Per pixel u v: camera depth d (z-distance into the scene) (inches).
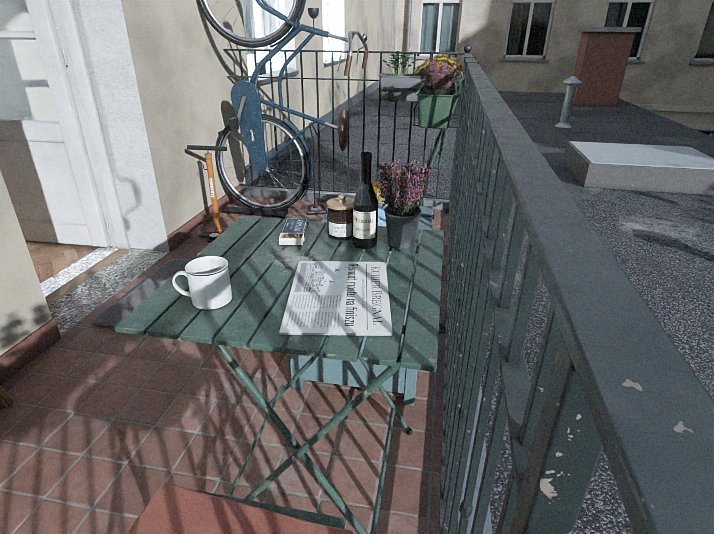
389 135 224.14
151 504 31.08
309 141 211.12
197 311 35.78
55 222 109.86
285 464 39.46
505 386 17.49
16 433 60.80
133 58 91.58
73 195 105.76
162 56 100.69
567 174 165.72
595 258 11.53
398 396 67.59
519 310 17.58
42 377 70.60
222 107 129.76
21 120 99.43
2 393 63.98
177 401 66.27
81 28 90.45
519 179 17.60
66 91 94.35
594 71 308.95
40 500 52.26
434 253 45.04
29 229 111.58
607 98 314.60
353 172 165.89
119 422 62.68
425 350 31.41
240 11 135.02
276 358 75.02
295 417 63.71
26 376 70.78
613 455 6.39
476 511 23.15
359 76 321.26
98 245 110.49
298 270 41.33
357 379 65.56
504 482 52.51
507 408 16.49
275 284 39.54
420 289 38.79
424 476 55.49
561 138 220.95
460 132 104.94
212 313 35.49
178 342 78.70
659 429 6.59
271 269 42.01
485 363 71.36
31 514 50.75
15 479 54.67
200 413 64.24
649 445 6.33
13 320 70.58
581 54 312.75
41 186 106.02
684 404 7.04
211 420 63.10
